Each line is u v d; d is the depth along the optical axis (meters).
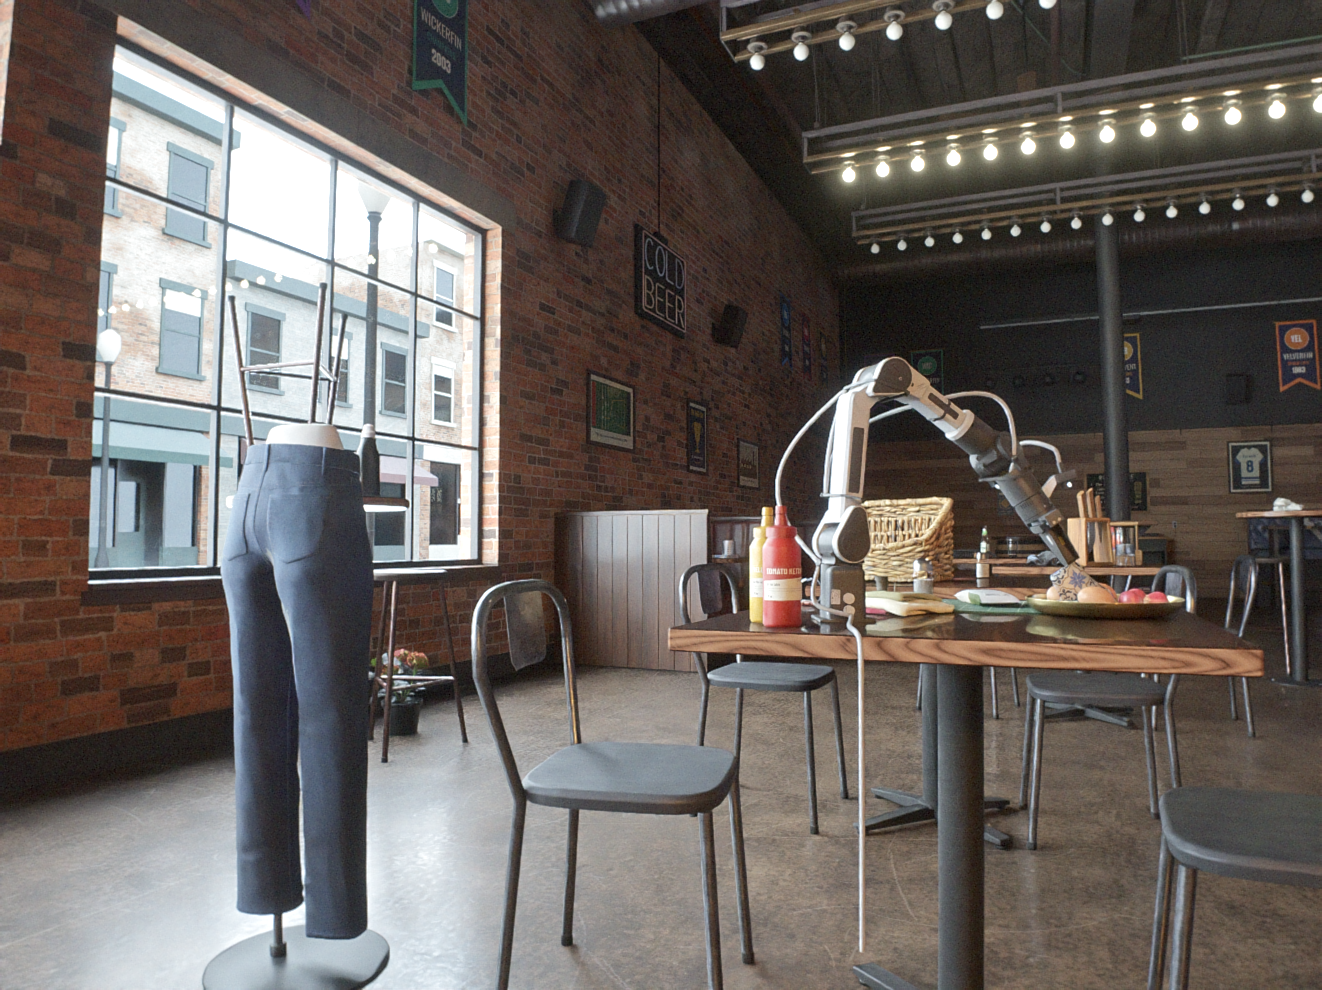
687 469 8.650
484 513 5.729
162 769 3.270
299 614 1.681
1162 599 1.358
